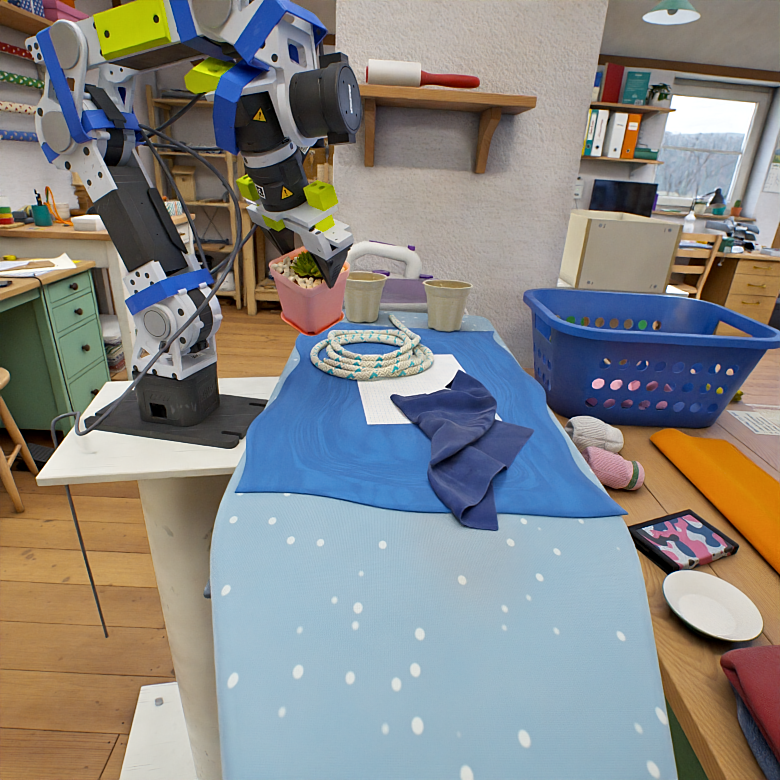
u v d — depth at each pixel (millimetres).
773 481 793
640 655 324
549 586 377
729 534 678
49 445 2167
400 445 555
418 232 1161
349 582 370
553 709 288
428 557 399
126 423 643
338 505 453
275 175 517
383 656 315
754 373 3518
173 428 639
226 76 454
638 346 866
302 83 452
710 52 3761
